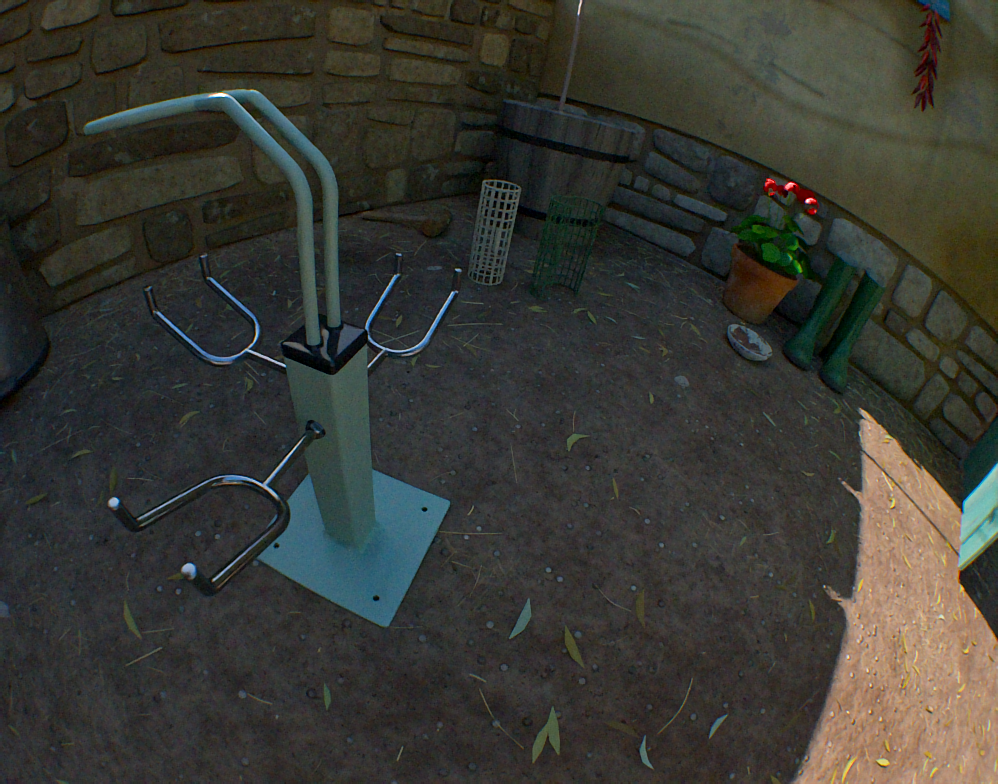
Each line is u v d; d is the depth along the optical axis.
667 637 0.427
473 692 0.364
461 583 0.469
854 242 0.986
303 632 0.384
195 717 0.266
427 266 1.096
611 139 1.100
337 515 0.428
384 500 0.538
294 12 0.750
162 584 0.374
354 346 0.301
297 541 0.466
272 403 0.643
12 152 0.405
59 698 0.193
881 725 0.239
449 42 1.165
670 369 0.892
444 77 1.239
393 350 0.422
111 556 0.373
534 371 0.811
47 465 0.428
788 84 0.898
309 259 0.243
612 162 1.165
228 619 0.370
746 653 0.401
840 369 0.975
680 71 1.156
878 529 0.571
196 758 0.227
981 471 0.574
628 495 0.607
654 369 0.881
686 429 0.742
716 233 1.381
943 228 0.674
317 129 1.054
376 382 0.721
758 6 0.793
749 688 0.358
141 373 0.633
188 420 0.579
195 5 0.559
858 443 0.794
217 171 0.910
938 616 0.369
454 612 0.438
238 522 0.471
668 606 0.463
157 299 0.819
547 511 0.569
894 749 0.185
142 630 0.319
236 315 0.813
